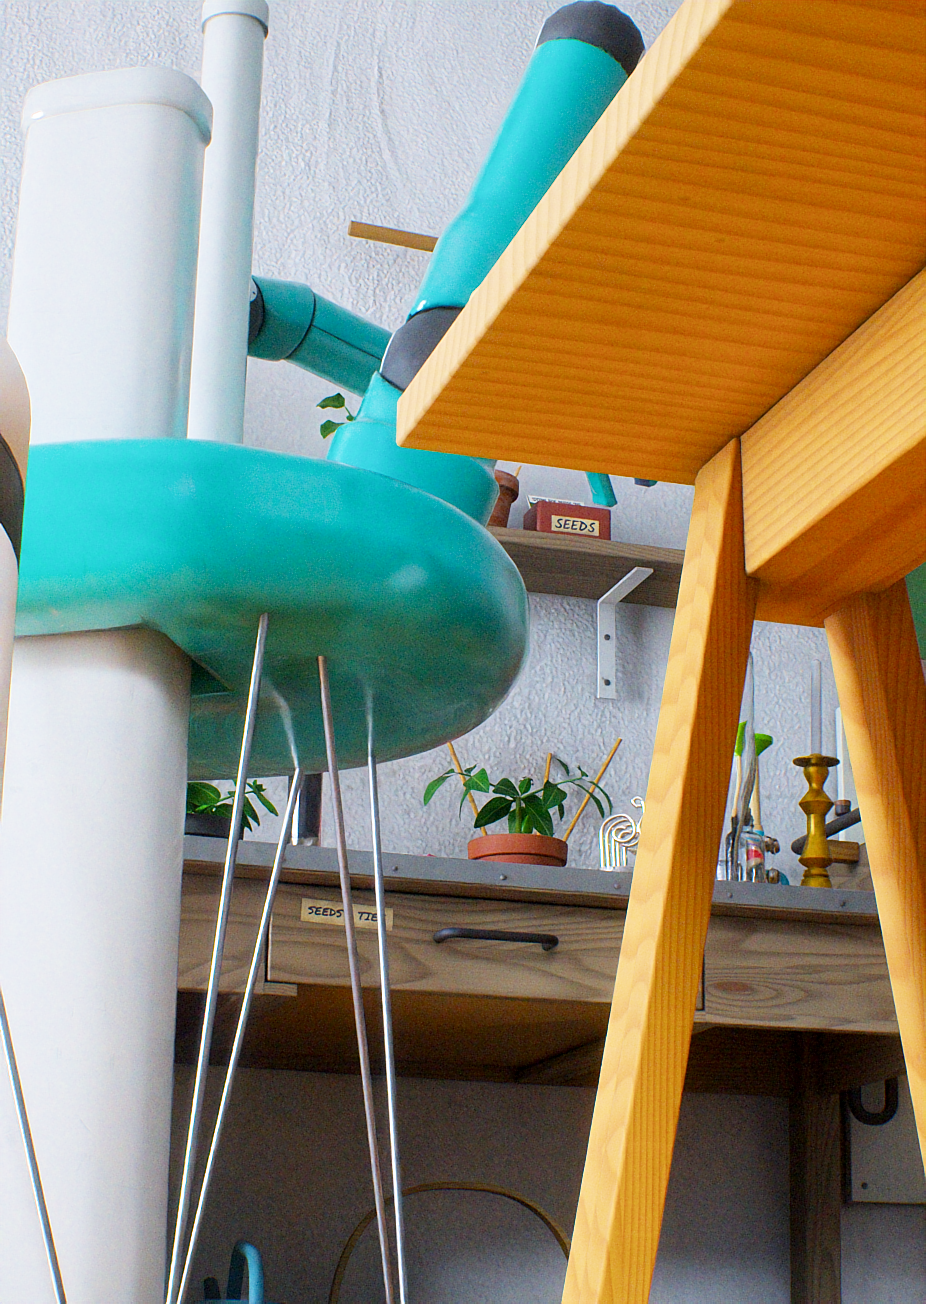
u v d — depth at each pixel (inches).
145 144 66.51
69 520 59.15
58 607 59.74
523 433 37.66
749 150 28.98
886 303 32.71
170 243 65.96
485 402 36.53
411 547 61.66
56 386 64.75
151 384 64.48
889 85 27.41
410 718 68.31
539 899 91.91
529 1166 111.88
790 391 35.67
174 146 66.81
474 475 70.65
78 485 59.34
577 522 117.42
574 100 75.29
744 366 35.05
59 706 61.17
